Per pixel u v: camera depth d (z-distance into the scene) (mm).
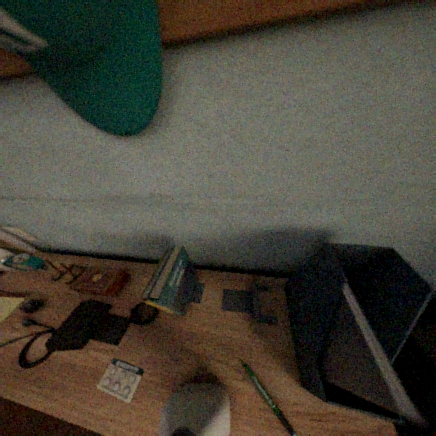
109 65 133
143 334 392
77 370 346
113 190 316
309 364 275
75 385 326
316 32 123
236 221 335
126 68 136
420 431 368
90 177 296
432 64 127
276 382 306
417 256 334
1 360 373
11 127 235
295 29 124
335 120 166
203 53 142
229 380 313
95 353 368
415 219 256
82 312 368
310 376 268
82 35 104
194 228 383
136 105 162
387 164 194
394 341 225
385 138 172
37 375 344
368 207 251
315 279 285
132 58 131
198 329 391
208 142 207
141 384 319
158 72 142
